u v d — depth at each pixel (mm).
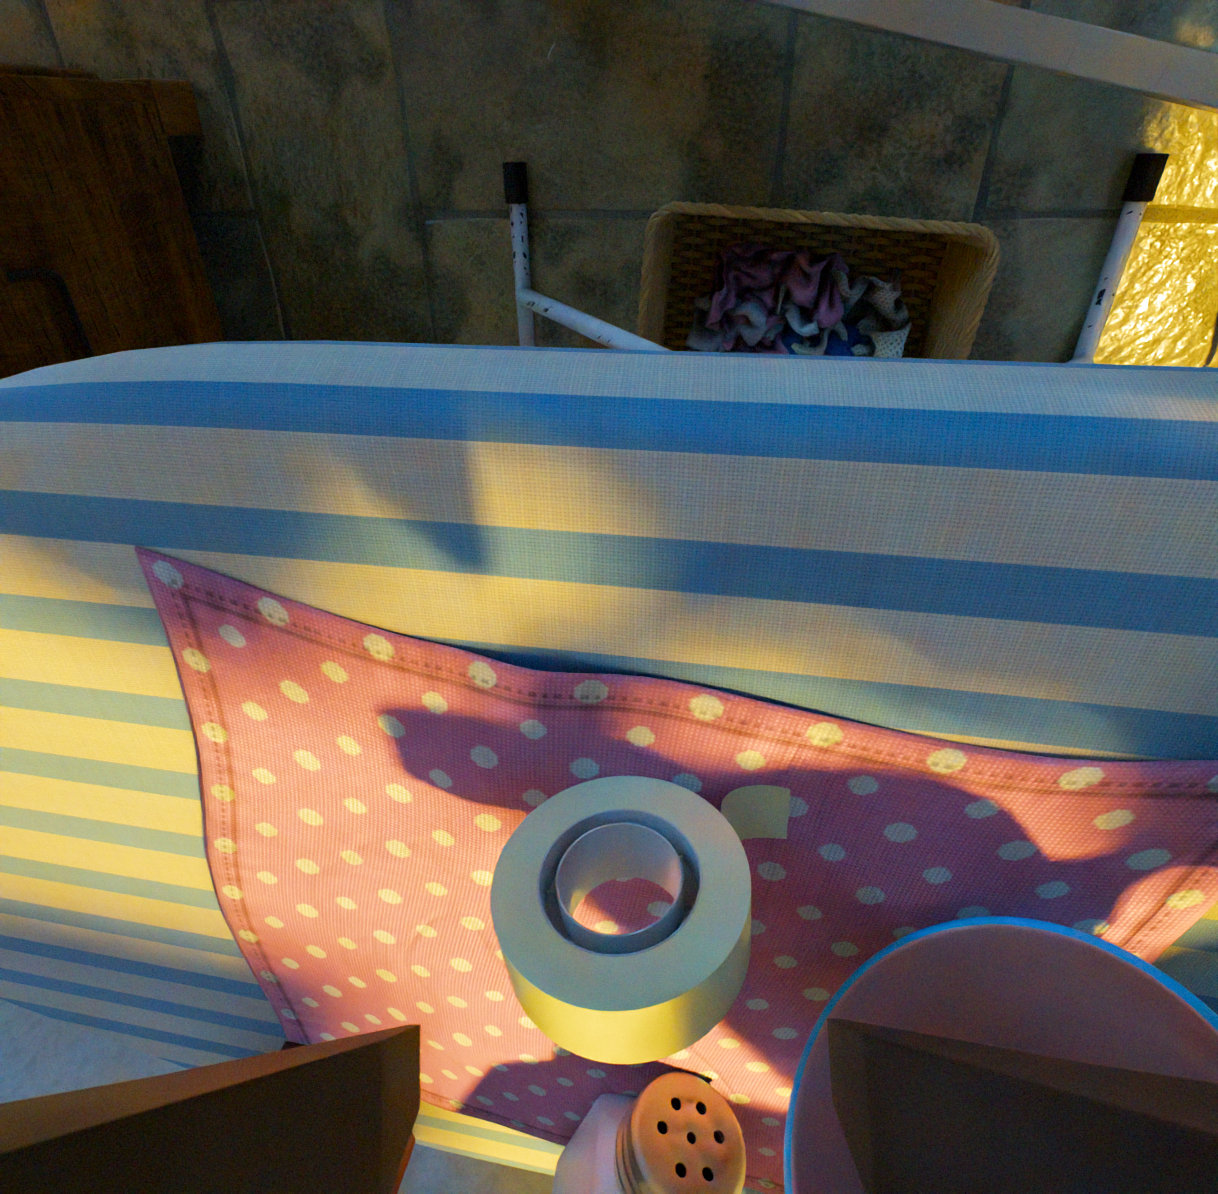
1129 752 144
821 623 141
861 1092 78
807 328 824
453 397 133
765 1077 239
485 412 132
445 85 865
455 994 247
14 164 707
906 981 180
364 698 175
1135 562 122
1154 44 630
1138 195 777
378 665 168
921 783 157
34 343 742
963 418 118
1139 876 160
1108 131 775
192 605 168
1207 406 114
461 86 863
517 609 153
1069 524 121
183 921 257
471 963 234
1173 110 756
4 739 215
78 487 157
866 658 143
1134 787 147
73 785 222
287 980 266
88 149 785
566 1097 276
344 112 901
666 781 170
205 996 289
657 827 163
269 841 217
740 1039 228
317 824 208
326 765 192
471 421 133
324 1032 284
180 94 898
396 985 253
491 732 170
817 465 124
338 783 195
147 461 150
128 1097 52
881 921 185
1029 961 169
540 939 139
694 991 129
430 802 192
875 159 826
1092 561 124
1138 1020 162
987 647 137
